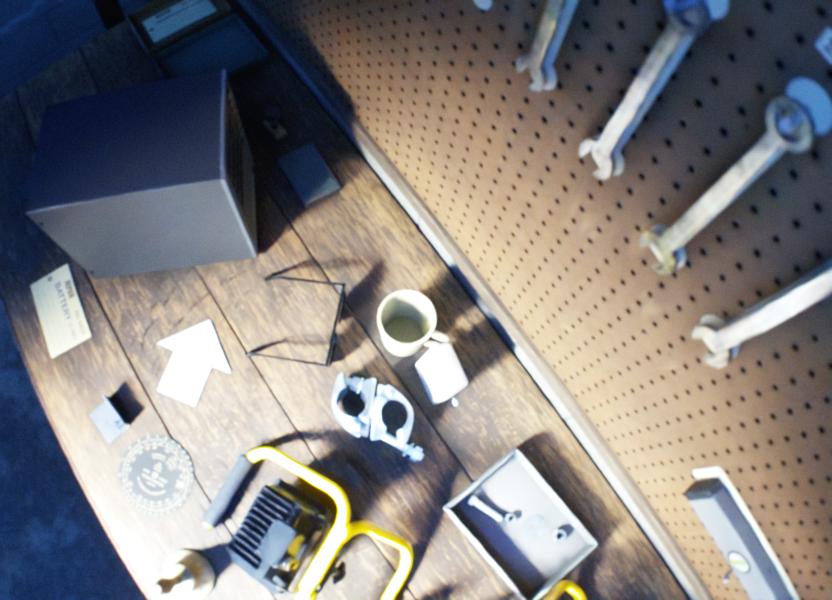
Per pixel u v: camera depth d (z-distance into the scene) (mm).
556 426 931
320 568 718
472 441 917
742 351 443
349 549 856
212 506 836
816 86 253
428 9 559
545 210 605
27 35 1779
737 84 307
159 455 873
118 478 859
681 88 352
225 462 882
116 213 752
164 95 762
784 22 247
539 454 916
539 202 606
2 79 1858
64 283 946
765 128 307
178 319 945
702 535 675
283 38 973
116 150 732
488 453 912
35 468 1675
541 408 939
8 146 1027
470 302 985
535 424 930
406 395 932
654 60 336
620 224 505
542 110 507
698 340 492
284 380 926
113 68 1094
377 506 877
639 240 493
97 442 873
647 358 587
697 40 314
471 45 537
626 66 385
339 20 756
